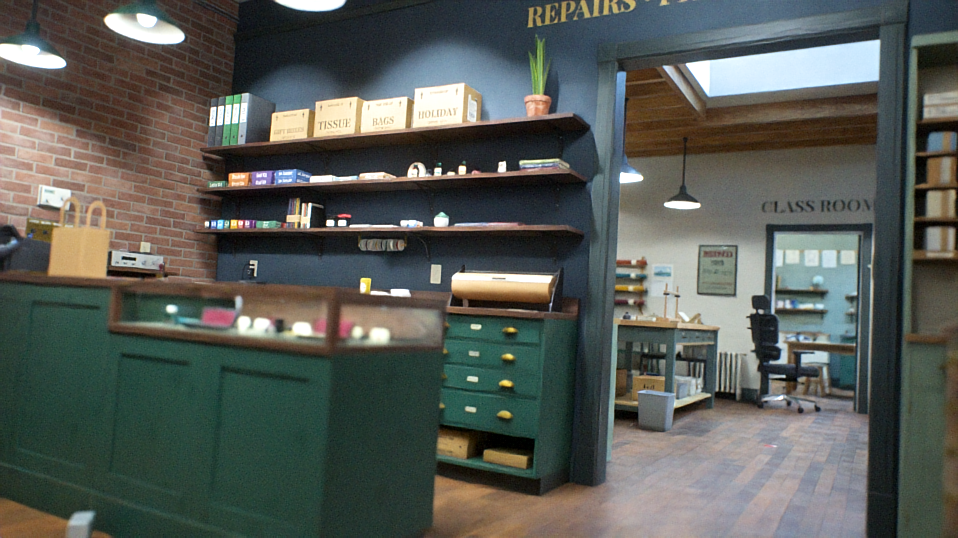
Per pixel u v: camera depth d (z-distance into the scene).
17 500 2.797
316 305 2.890
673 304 9.176
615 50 3.819
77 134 4.365
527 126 3.905
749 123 7.517
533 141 4.050
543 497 3.392
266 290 2.204
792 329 12.229
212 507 2.255
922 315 3.010
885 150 3.138
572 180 3.835
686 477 4.045
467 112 4.082
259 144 4.817
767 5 3.464
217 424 2.280
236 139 4.930
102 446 2.566
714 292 8.922
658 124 7.978
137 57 4.704
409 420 2.405
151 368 2.476
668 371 6.054
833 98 7.095
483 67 4.263
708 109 7.711
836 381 11.808
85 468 2.606
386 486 2.300
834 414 7.751
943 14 3.089
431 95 4.145
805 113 7.214
